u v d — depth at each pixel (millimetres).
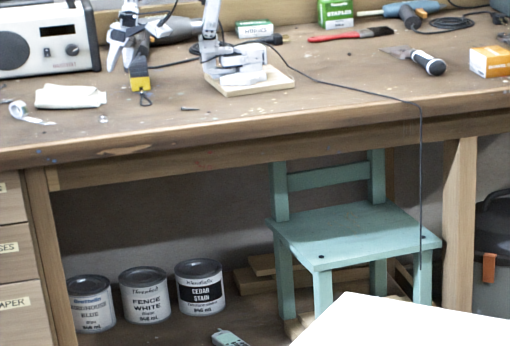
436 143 3190
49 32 2507
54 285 2440
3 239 2331
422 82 2454
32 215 2340
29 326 2457
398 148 3168
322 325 1817
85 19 2506
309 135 2402
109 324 2958
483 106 2414
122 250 3121
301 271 3086
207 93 2434
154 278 2946
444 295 2800
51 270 2419
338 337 1785
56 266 2417
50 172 2299
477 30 2767
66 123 2310
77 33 2522
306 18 2847
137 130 2266
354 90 2422
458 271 2691
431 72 2471
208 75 2487
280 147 2400
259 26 2754
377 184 2848
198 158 2366
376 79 2478
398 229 2754
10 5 2562
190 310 2999
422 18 2866
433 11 2878
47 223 2358
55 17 2493
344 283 3130
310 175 2778
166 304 2978
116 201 3038
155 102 2397
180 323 2975
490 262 2929
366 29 2751
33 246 2378
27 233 2338
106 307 2929
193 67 2586
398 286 3107
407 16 2776
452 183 2594
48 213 2347
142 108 2369
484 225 2962
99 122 2307
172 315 3011
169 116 2324
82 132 2264
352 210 2851
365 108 2347
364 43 2700
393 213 2830
